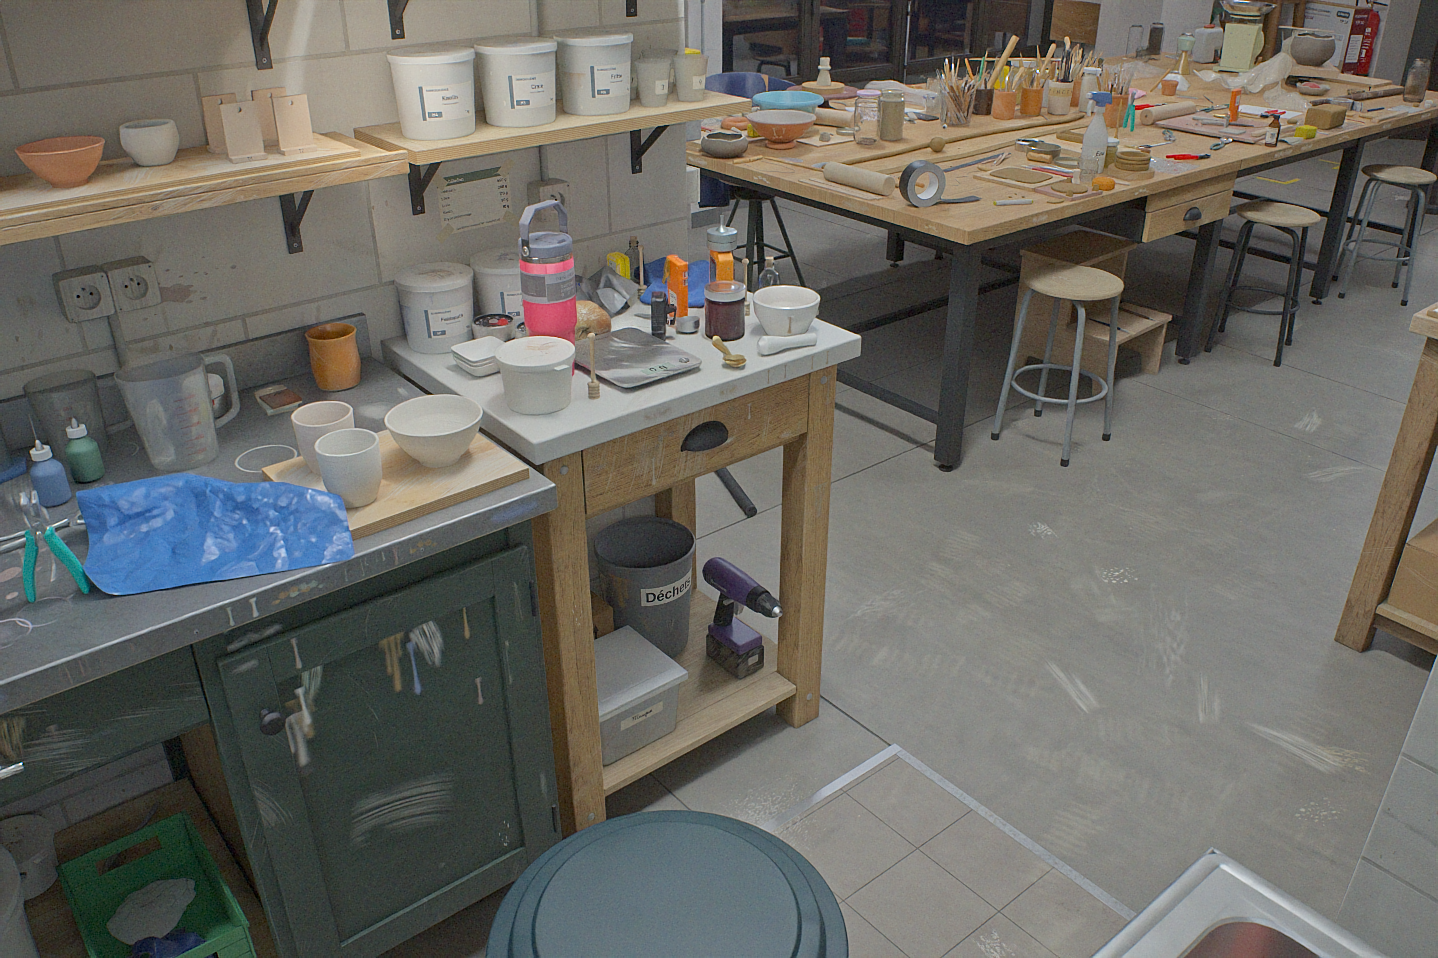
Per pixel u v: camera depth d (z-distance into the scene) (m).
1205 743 2.453
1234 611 2.891
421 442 1.586
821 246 5.649
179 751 2.072
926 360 4.355
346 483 1.512
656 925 1.439
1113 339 3.580
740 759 2.414
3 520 1.546
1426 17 7.762
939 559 3.110
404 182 2.003
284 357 1.961
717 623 2.486
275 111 1.621
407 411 1.677
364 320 2.031
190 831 1.838
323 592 1.459
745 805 2.296
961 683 2.639
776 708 2.533
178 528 1.477
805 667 2.431
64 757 1.345
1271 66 5.006
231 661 1.422
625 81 1.987
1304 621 2.851
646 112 2.013
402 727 1.648
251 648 1.443
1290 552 3.141
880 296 4.998
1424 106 4.871
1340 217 4.739
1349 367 4.319
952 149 3.953
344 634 1.516
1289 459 3.638
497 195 2.129
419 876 1.780
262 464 1.694
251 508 1.474
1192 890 0.962
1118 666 2.693
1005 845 2.199
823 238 5.771
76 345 1.754
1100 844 2.199
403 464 1.655
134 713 1.384
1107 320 4.093
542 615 1.961
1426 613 2.604
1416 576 2.597
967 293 3.263
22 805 1.969
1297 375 4.246
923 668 2.689
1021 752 2.432
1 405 1.697
